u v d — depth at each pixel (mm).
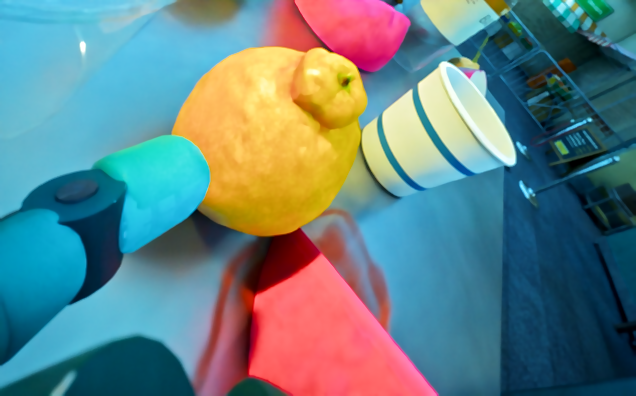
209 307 112
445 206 266
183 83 161
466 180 327
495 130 228
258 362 107
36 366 80
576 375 2140
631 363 2894
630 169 5457
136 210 68
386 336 97
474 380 176
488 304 226
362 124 254
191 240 121
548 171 5252
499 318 225
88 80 130
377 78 326
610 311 3324
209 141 104
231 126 102
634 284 3607
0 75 111
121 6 163
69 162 110
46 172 104
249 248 134
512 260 2495
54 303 52
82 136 117
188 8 196
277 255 131
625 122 6790
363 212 195
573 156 5418
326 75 103
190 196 79
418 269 198
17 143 103
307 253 122
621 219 5554
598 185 5680
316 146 105
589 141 5442
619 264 3929
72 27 138
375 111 281
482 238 277
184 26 184
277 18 261
